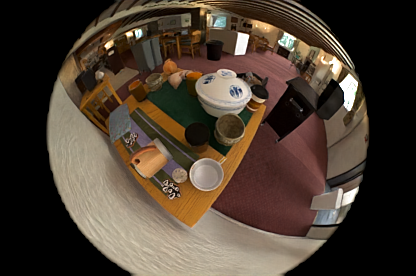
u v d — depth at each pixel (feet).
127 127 1.201
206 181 0.950
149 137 1.153
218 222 1.625
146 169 0.762
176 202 0.837
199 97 1.091
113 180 0.610
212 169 1.011
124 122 1.240
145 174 0.760
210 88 0.990
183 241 0.512
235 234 1.213
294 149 3.736
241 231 1.539
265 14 4.311
